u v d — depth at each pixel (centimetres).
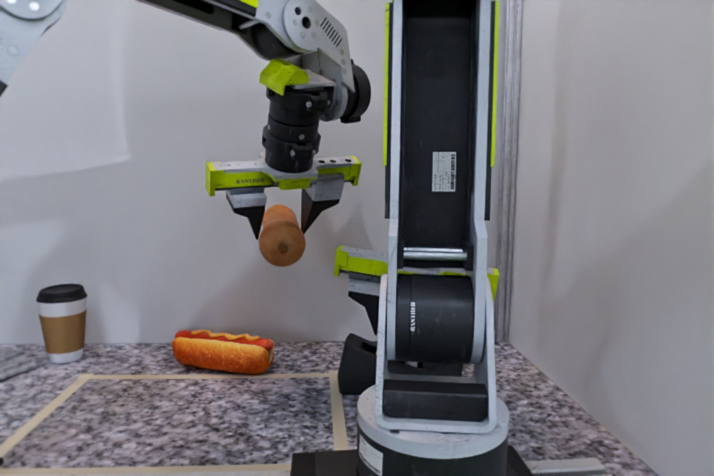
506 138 78.9
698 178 40.7
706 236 39.8
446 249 33.7
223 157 78.0
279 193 79.3
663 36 44.7
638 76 48.5
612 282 53.1
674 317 43.5
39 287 78.3
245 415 56.8
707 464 39.3
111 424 54.0
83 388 63.1
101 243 78.2
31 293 78.3
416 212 34.1
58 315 69.3
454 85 33.2
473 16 31.7
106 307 79.4
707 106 39.6
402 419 28.4
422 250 33.8
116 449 49.1
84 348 77.8
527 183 75.4
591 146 57.3
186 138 77.2
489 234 82.7
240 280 80.5
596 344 56.2
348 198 80.2
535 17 72.2
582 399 59.1
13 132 75.1
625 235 50.8
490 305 29.9
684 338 42.2
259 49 52.9
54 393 61.4
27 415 55.5
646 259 47.4
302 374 68.9
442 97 33.3
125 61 75.2
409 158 33.9
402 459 27.3
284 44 49.7
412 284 31.2
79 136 76.0
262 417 56.4
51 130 75.5
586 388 58.2
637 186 48.8
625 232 50.8
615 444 50.9
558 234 65.5
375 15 77.1
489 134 30.2
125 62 75.2
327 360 74.3
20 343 79.1
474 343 29.8
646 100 47.3
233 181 55.6
